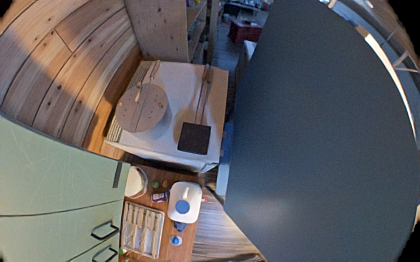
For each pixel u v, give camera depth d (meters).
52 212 0.107
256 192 0.454
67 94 0.321
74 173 0.171
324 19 0.132
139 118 0.451
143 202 0.830
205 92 0.645
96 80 0.461
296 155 0.274
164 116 0.472
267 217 0.329
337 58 0.136
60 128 0.318
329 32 0.134
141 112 0.459
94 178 0.230
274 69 0.434
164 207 0.828
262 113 0.533
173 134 0.572
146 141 0.559
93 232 0.204
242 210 0.539
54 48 0.190
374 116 0.075
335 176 0.145
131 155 0.959
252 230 0.388
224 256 1.401
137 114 0.456
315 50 0.197
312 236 0.146
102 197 0.258
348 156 0.124
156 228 0.742
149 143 0.556
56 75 0.246
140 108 0.464
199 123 0.592
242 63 1.846
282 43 0.355
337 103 0.155
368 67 0.070
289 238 0.204
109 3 0.306
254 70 0.690
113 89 0.605
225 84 0.667
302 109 0.268
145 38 0.644
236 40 2.623
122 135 0.563
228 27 2.992
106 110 0.590
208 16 1.513
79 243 0.149
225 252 1.424
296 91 0.295
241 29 2.323
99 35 0.364
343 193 0.117
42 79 0.192
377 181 0.060
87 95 0.432
